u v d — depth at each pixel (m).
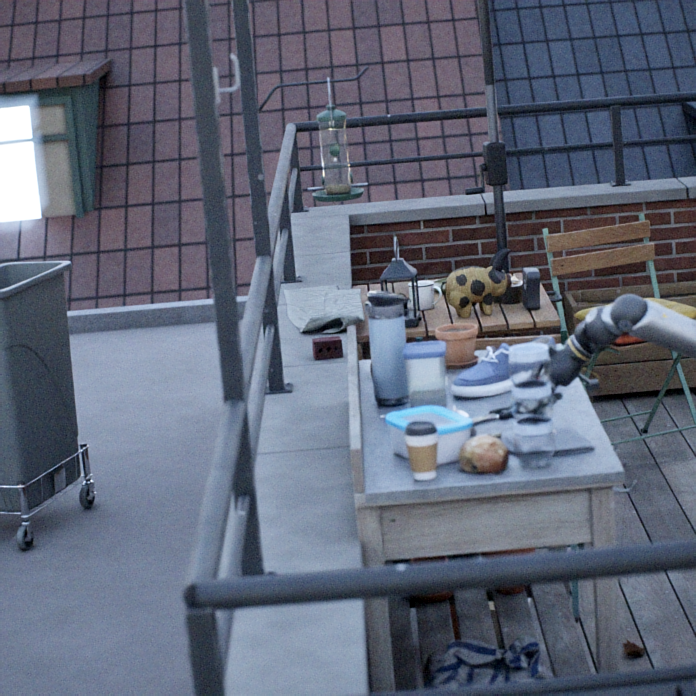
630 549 2.602
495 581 2.601
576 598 5.529
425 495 3.855
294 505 4.152
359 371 4.845
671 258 7.985
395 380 4.469
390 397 4.477
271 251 5.066
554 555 2.606
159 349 9.458
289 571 3.742
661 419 7.475
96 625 5.805
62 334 6.795
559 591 4.888
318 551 3.843
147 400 8.481
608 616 3.928
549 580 2.603
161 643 5.619
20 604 6.038
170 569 6.259
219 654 2.635
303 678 3.211
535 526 3.897
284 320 6.005
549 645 4.542
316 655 3.307
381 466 4.021
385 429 4.298
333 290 6.377
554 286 6.959
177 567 6.273
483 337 8.053
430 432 3.868
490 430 4.216
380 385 4.479
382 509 3.888
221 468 3.150
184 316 9.990
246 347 4.002
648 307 3.942
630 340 6.669
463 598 4.903
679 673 2.641
